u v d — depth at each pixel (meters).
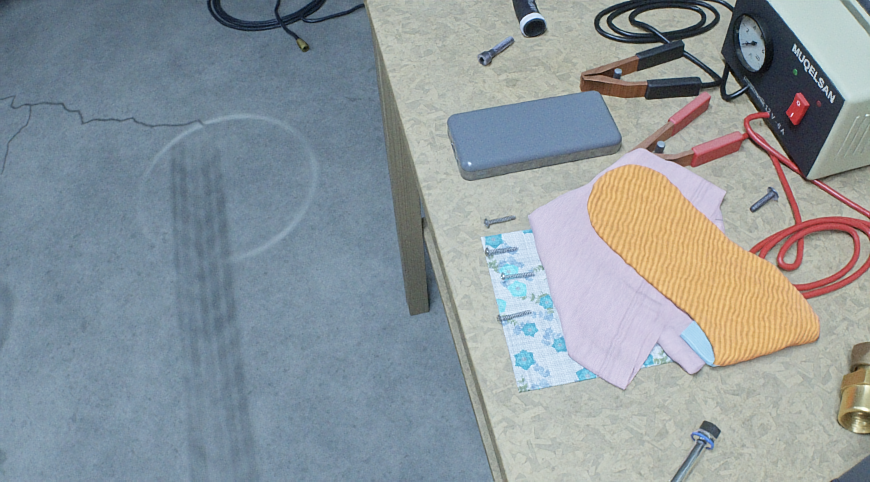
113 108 1.900
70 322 1.547
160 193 1.734
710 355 0.560
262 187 1.734
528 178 0.668
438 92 0.728
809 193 0.654
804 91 0.611
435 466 1.371
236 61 1.974
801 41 0.596
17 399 1.442
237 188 1.734
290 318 1.546
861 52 0.584
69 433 1.404
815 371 0.558
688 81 0.706
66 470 1.359
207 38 2.034
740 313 0.576
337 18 2.055
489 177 0.669
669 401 0.551
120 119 1.875
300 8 2.087
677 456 0.527
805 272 0.608
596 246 0.612
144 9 2.132
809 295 0.590
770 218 0.640
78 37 2.084
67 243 1.663
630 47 0.760
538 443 0.537
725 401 0.549
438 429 1.411
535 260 0.620
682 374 0.563
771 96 0.667
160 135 1.836
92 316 1.555
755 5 0.646
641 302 0.583
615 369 0.560
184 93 1.915
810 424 0.534
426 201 0.657
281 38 2.017
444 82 0.735
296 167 1.763
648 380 0.561
